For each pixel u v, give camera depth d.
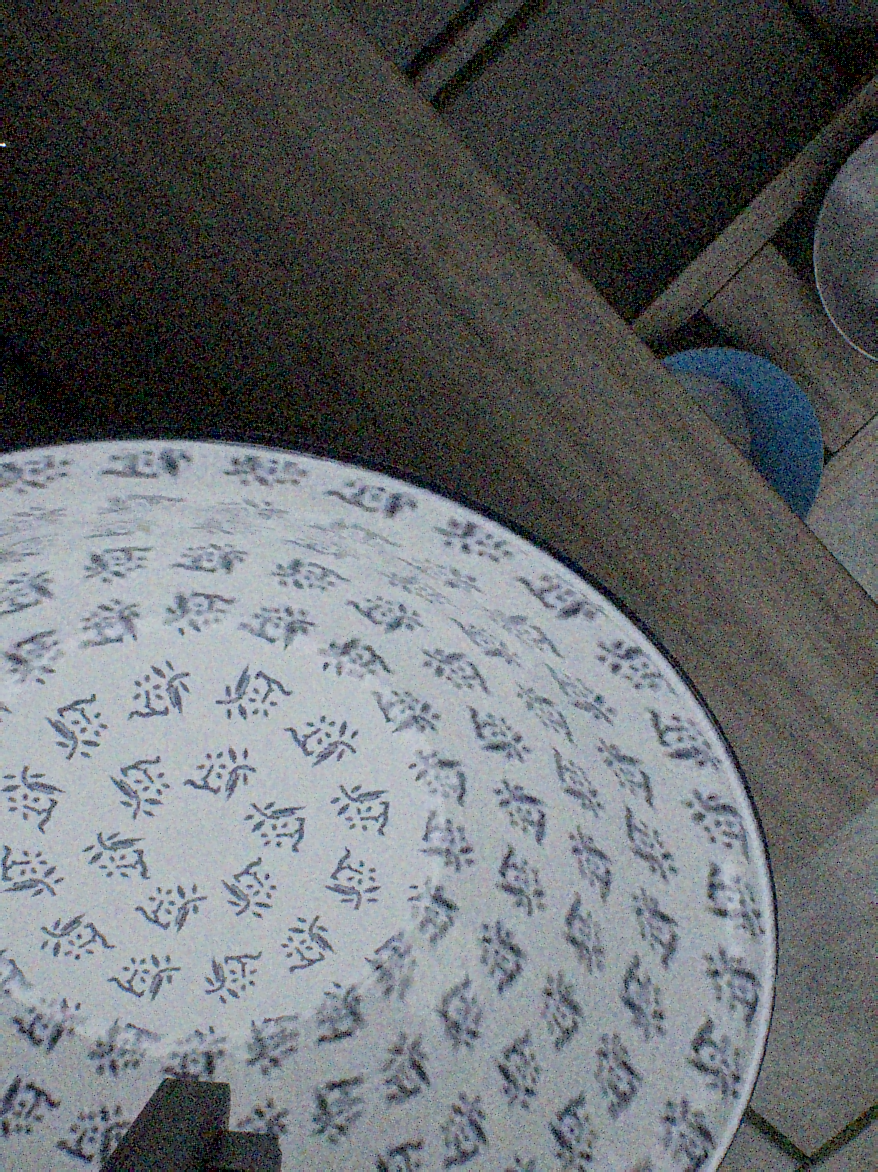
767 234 0.755
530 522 0.279
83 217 0.247
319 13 0.241
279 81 0.244
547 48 0.848
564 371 0.269
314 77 0.244
